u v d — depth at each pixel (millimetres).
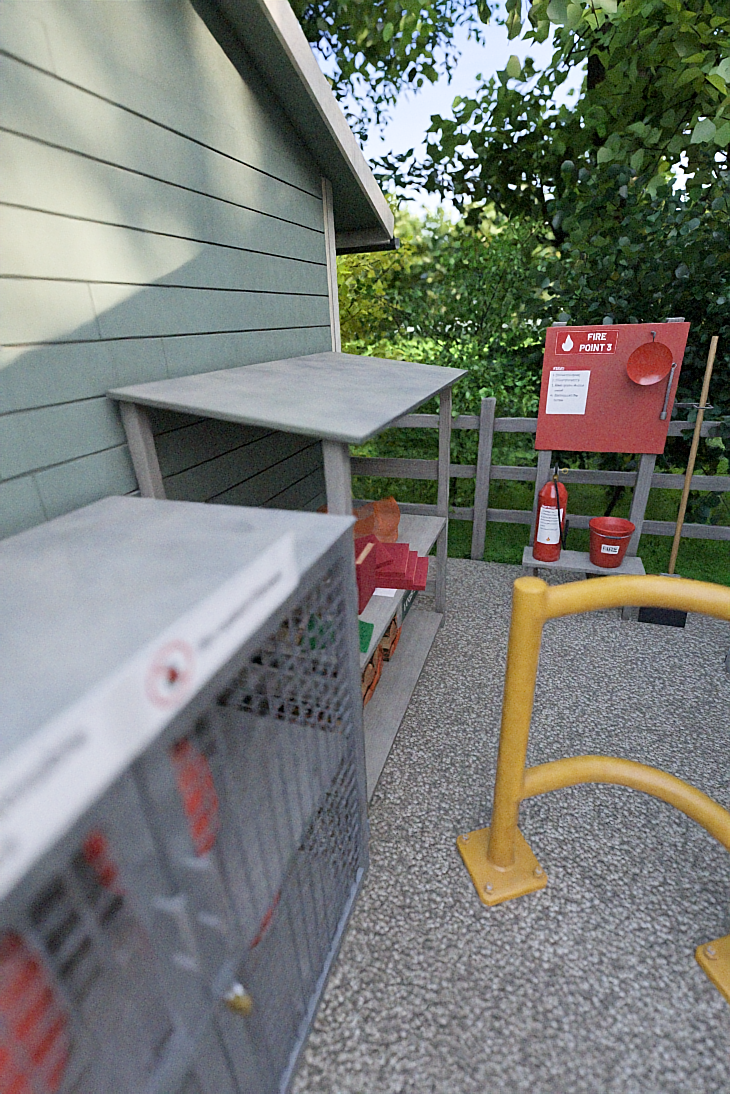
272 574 814
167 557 1009
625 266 3317
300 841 1112
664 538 3955
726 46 3043
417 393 1730
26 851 447
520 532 4211
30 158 1115
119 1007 869
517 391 3433
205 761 1073
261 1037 1285
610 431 2765
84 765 497
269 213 2014
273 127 1976
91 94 1249
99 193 1285
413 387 1836
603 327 2581
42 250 1162
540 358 3868
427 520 2668
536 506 3087
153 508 1289
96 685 653
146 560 1000
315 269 2428
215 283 1747
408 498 5025
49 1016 519
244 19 1652
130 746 555
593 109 4009
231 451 1943
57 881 1074
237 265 1852
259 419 1223
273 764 1334
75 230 1234
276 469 2281
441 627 2991
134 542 1088
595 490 5071
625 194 3170
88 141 1243
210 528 1144
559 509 2807
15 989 688
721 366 3229
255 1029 1300
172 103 1480
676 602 1260
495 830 1589
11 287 1108
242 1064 929
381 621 1796
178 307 1593
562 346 2677
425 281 6615
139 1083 780
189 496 1738
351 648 1261
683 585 1257
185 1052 740
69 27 1167
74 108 1200
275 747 1388
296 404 1398
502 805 1525
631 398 2667
